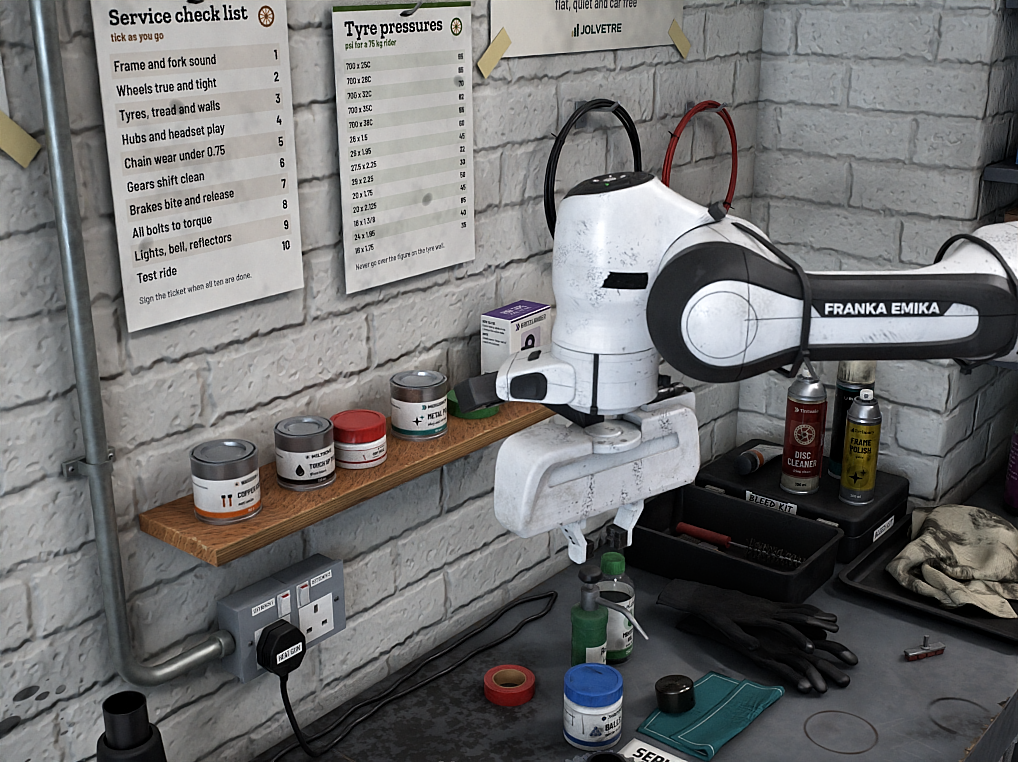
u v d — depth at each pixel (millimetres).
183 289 1141
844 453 1800
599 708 1350
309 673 1407
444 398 1347
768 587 1636
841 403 1860
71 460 1094
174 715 1260
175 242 1123
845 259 1917
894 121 1812
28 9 981
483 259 1493
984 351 852
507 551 1661
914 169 1811
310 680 1410
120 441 1136
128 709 1078
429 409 1333
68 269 1030
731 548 1831
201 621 1261
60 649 1133
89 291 1077
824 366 1988
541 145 1535
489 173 1467
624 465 1008
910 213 1832
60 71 983
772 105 1928
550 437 972
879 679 1503
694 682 1492
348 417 1286
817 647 1534
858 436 1771
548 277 1603
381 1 1273
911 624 1627
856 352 847
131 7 1040
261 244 1202
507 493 962
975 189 1769
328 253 1290
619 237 912
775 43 1898
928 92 1769
